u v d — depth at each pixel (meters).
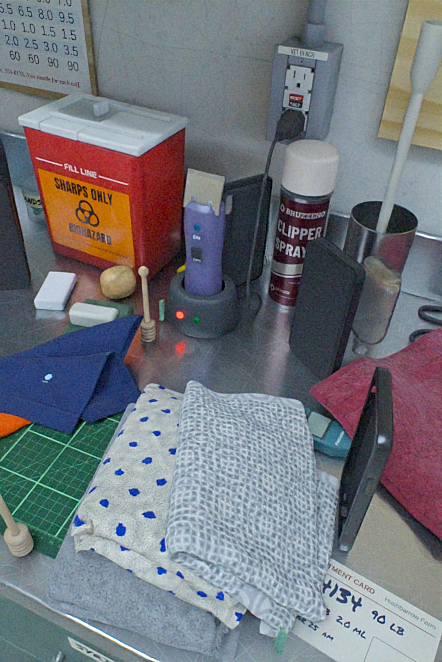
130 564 0.439
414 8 0.596
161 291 0.793
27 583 0.472
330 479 0.551
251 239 0.765
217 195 0.620
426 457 0.568
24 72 0.866
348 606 0.468
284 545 0.464
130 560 0.439
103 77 0.824
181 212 0.823
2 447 0.574
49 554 0.490
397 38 0.637
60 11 0.779
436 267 0.772
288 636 0.450
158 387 0.609
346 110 0.709
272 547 0.454
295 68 0.646
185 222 0.651
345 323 0.597
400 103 0.658
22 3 0.796
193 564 0.412
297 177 0.648
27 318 0.735
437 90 0.634
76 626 0.455
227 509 0.448
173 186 0.770
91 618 0.445
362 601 0.472
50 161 0.735
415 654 0.442
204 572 0.415
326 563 0.490
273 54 0.704
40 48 0.828
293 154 0.641
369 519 0.533
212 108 0.782
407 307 0.790
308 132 0.686
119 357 0.656
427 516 0.522
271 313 0.766
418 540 0.519
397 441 0.575
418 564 0.501
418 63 0.558
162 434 0.524
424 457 0.568
